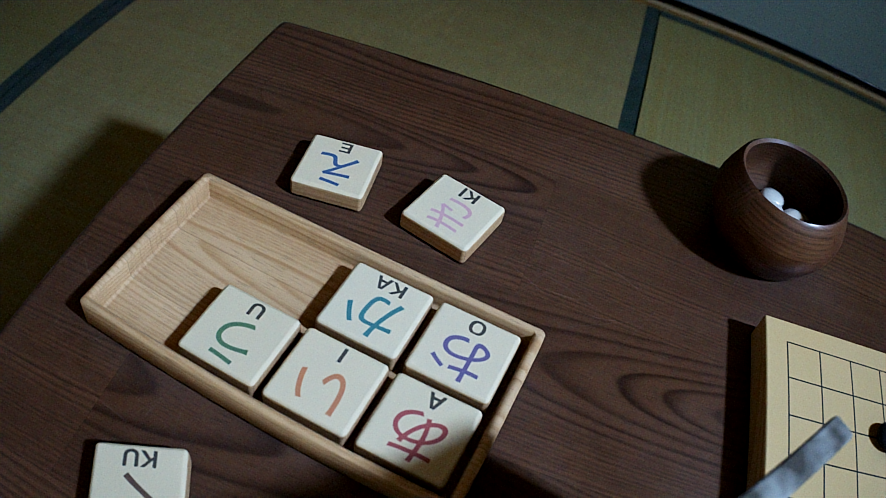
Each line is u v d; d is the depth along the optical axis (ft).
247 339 1.214
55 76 3.362
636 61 4.149
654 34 4.415
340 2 4.108
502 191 1.633
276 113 1.703
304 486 1.119
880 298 1.593
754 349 1.404
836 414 1.257
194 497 1.073
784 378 1.301
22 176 2.887
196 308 1.292
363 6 4.108
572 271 1.506
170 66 3.515
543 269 1.498
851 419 1.252
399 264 1.367
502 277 1.468
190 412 1.172
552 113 1.854
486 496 1.153
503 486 1.169
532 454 1.216
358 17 4.020
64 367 1.180
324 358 1.213
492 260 1.494
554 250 1.537
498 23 4.185
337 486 1.128
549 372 1.333
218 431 1.158
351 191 1.501
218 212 1.452
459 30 4.069
